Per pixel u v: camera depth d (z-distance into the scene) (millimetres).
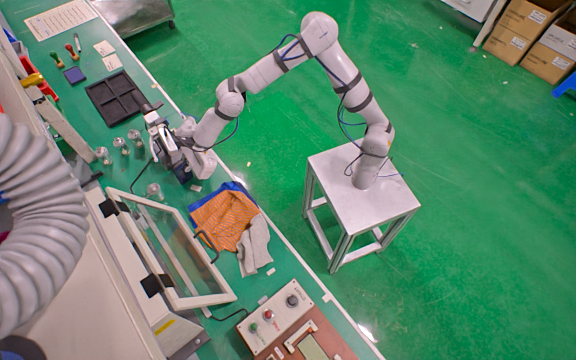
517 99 2428
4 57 789
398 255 1832
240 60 2655
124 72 1418
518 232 1899
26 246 362
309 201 1758
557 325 1647
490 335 1625
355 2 3055
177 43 2765
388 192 1341
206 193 1136
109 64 1469
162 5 2767
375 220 1278
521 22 2387
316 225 1776
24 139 391
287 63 895
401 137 2253
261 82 918
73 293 478
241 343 898
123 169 1184
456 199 2009
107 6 2762
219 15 2960
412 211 1336
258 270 1000
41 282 353
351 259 1680
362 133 2272
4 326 317
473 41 2765
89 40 1555
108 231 723
